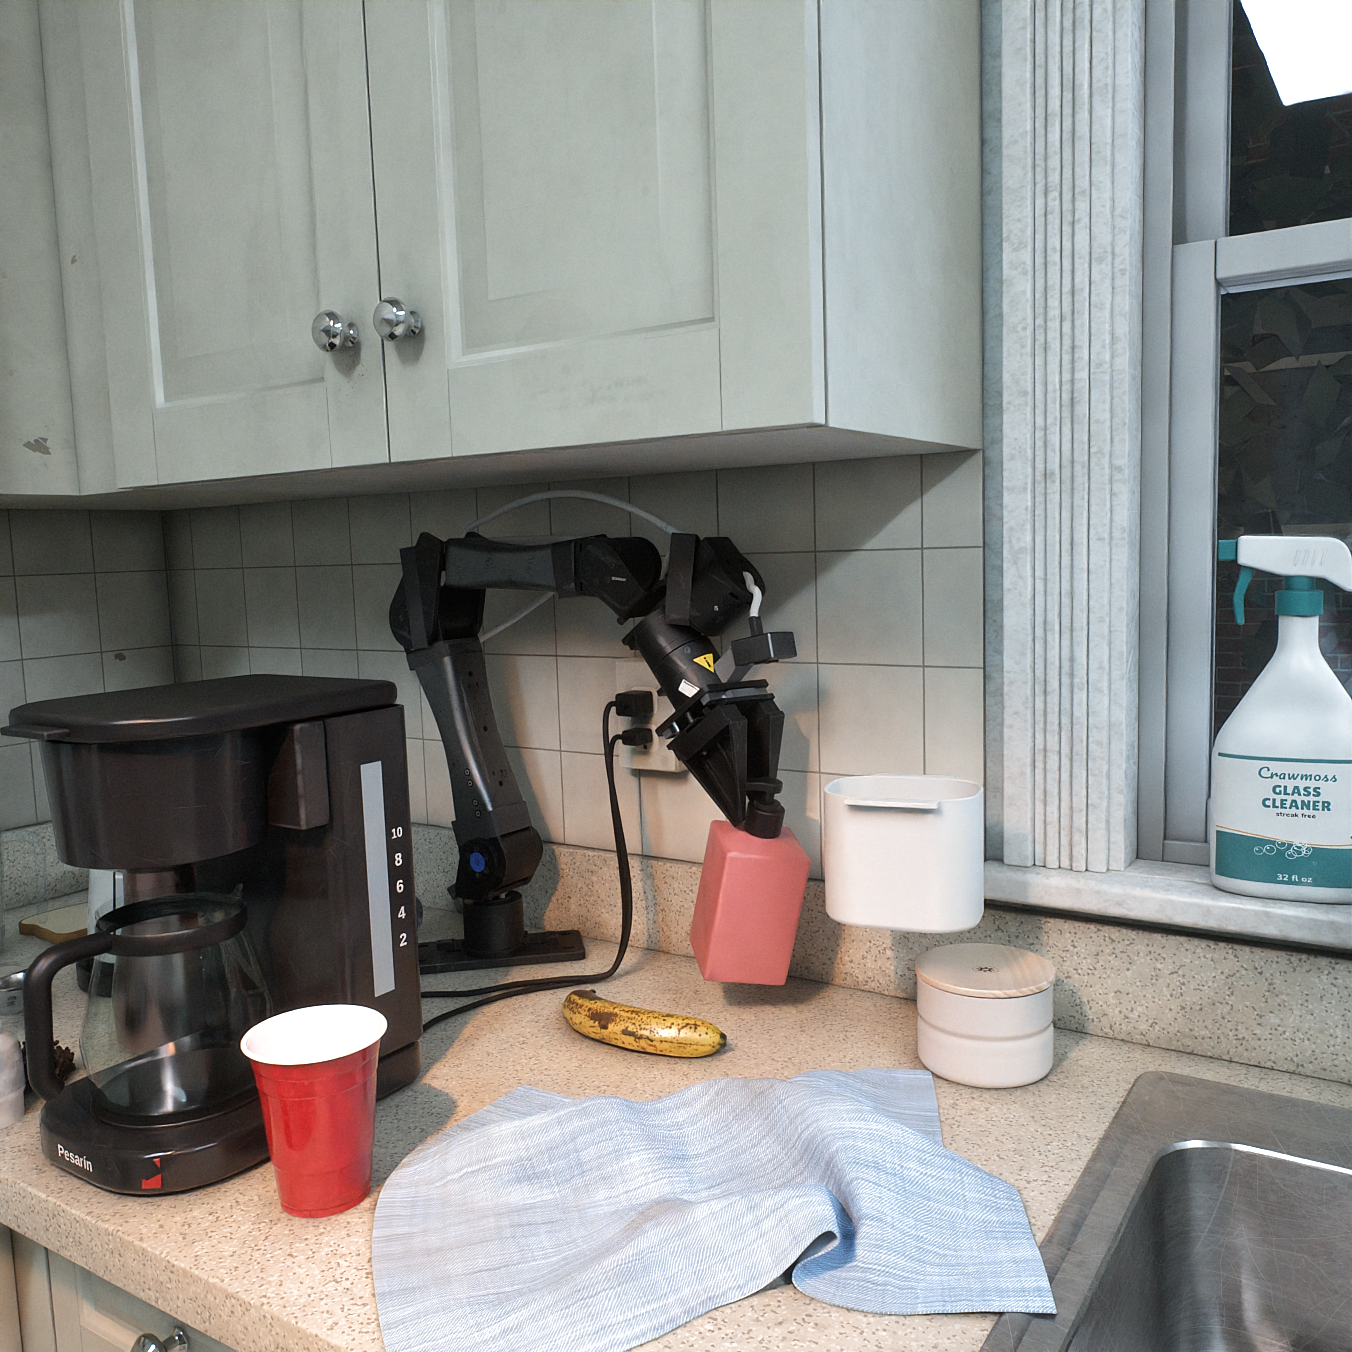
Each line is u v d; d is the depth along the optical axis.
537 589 1.174
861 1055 1.006
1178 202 1.030
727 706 1.040
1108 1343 0.703
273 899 0.944
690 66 0.801
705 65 0.796
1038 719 1.031
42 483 1.242
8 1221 0.857
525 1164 0.795
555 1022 1.098
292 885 0.928
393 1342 0.656
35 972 0.801
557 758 1.344
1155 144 0.990
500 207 0.896
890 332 0.867
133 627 1.660
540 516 1.320
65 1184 0.839
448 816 1.450
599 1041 1.052
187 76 1.077
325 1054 0.843
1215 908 0.940
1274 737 0.917
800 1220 0.695
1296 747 0.910
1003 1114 0.895
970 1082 0.938
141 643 1.671
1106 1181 0.794
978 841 0.907
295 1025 0.837
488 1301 0.682
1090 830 1.019
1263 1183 0.826
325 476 1.106
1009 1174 0.811
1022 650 1.023
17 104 1.208
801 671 1.161
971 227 1.001
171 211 1.110
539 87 0.865
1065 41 0.960
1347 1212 0.798
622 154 0.832
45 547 1.553
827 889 0.943
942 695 1.084
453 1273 0.717
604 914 1.316
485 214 0.905
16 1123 0.934
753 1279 0.691
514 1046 1.048
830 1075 0.926
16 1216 0.849
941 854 0.892
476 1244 0.744
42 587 1.551
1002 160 0.988
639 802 1.287
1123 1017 1.014
